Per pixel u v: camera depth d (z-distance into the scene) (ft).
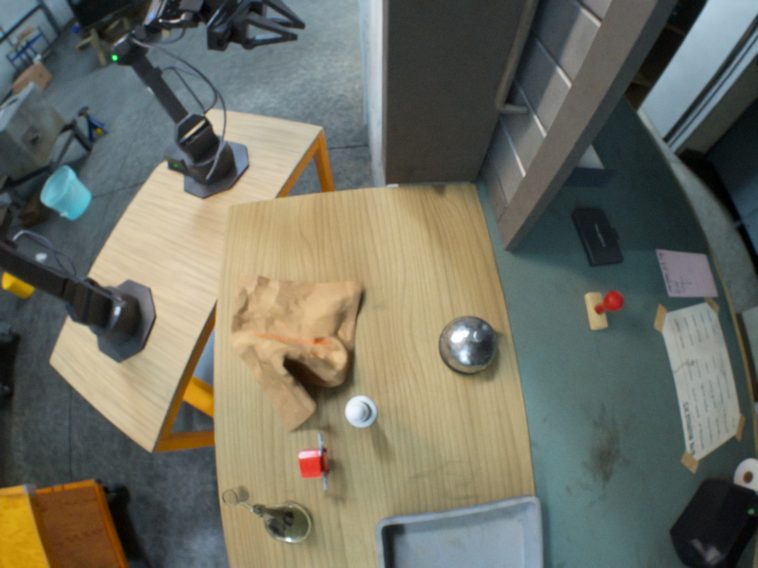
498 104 1.160
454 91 1.261
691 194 6.115
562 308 1.623
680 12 2.631
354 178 5.719
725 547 0.781
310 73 6.976
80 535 2.353
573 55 0.817
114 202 5.569
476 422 1.417
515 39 0.881
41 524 1.355
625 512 1.222
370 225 1.768
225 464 1.307
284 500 1.265
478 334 1.342
